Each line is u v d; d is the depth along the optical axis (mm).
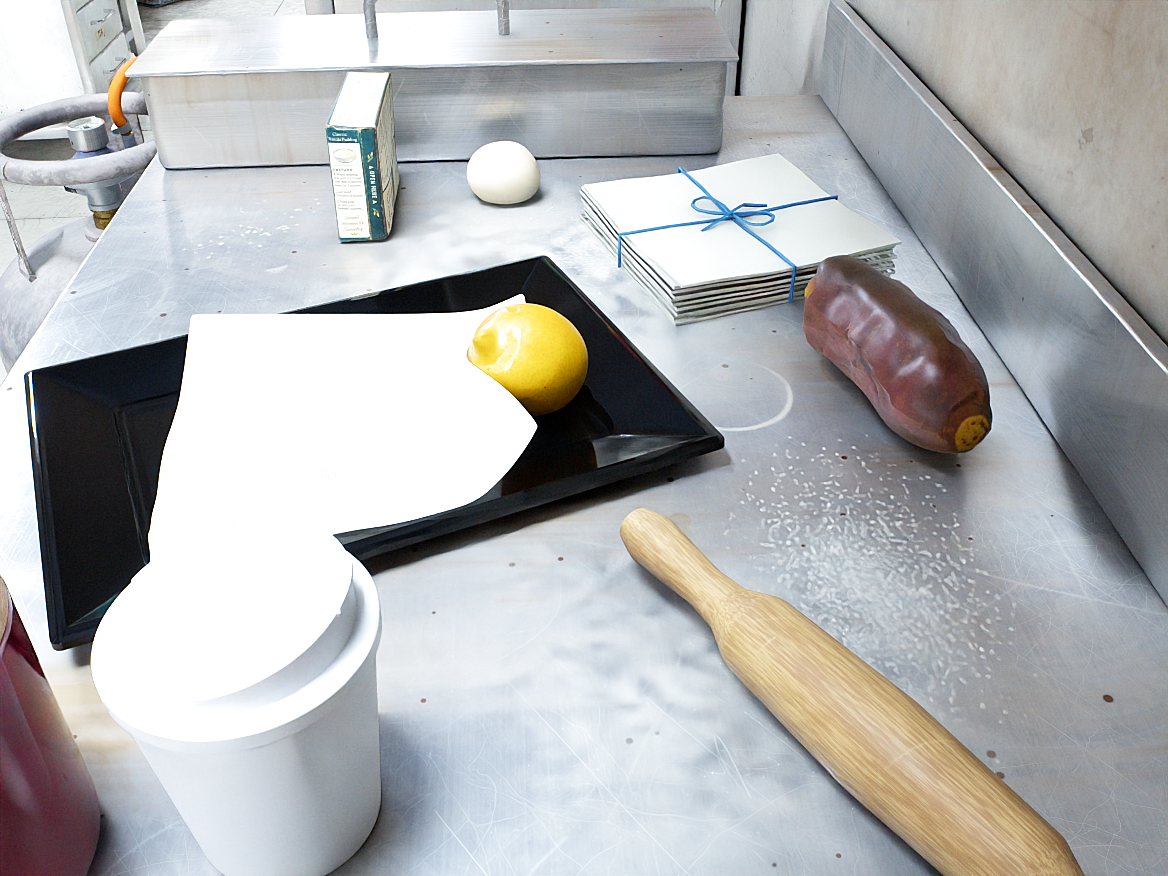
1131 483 504
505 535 520
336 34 894
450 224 794
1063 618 474
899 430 557
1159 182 501
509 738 424
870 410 603
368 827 384
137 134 1318
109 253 760
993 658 456
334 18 933
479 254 755
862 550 511
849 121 927
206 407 599
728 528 523
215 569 346
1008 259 628
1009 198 623
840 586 491
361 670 327
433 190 843
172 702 305
